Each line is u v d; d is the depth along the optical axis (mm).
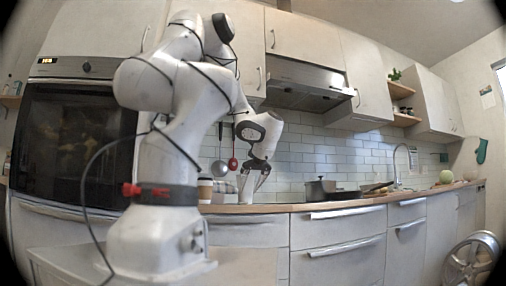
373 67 1738
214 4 1380
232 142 1566
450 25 1857
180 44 491
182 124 405
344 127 1845
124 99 412
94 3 883
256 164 1019
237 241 871
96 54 846
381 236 1104
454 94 2329
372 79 1693
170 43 469
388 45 2477
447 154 2390
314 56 1534
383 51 2436
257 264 397
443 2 1573
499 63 1693
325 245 986
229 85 459
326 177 1738
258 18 1462
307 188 1494
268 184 1577
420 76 2025
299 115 1786
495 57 1687
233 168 1490
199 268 327
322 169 1742
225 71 469
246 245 878
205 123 443
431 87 2072
